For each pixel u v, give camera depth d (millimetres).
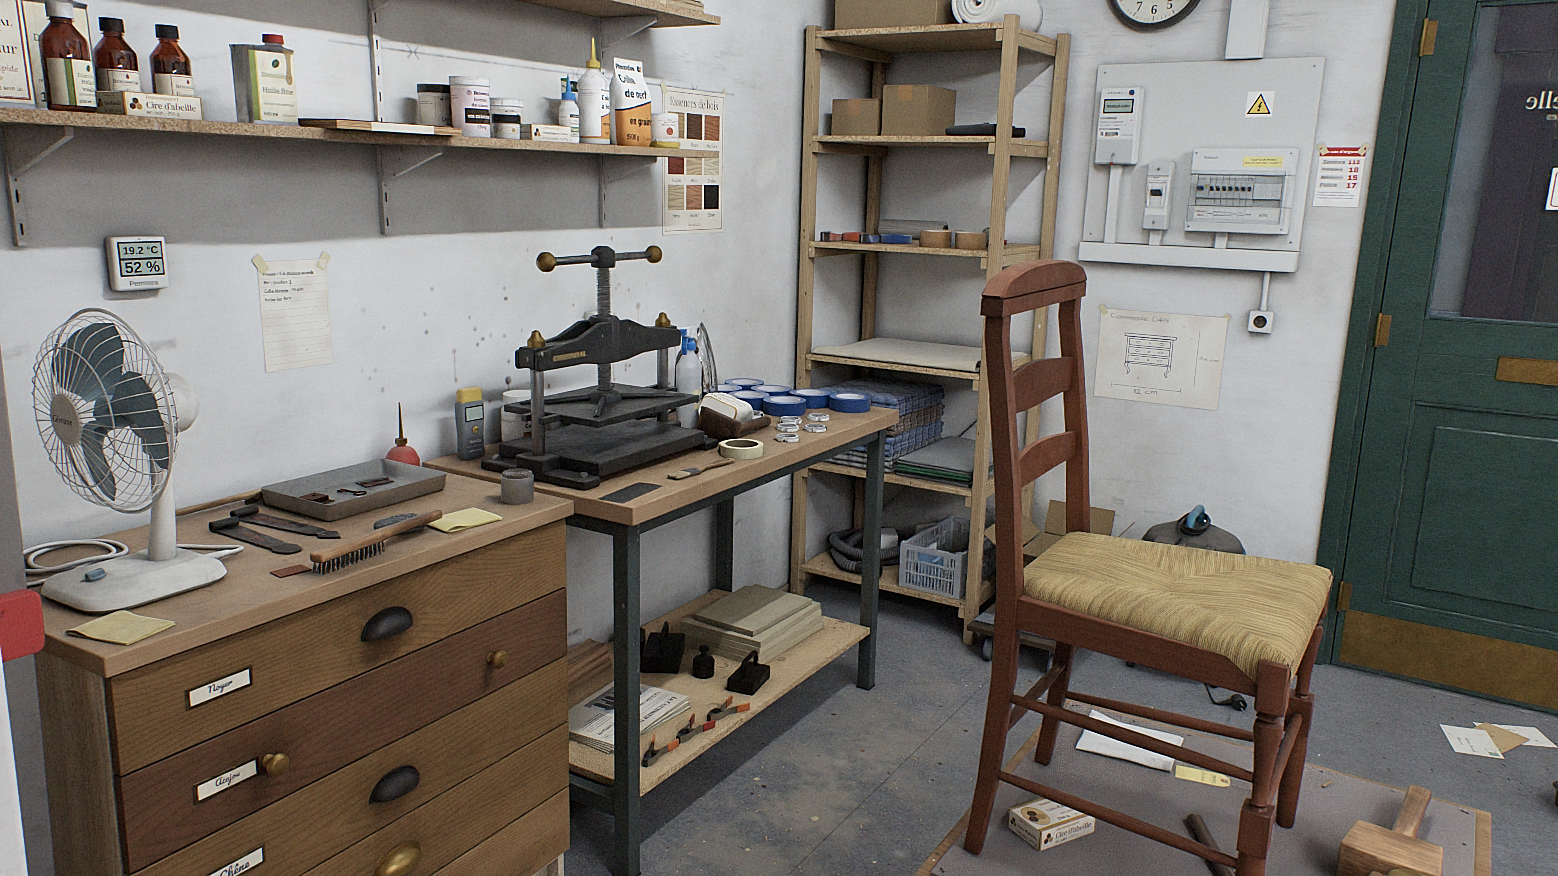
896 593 4159
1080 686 3439
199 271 2055
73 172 1857
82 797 1599
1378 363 3418
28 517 1871
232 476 2164
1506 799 2890
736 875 2474
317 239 2248
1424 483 3423
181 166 2003
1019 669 3545
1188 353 3694
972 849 1782
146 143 1948
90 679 1530
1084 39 3696
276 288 2187
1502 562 3349
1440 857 1700
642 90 2704
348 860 1886
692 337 2883
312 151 2214
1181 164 3590
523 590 2152
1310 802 1966
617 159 2882
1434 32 3206
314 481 2232
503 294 2692
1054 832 1804
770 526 3916
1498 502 3327
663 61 3081
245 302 2137
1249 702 3370
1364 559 3533
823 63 3794
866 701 3300
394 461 2344
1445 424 3368
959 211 4022
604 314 2511
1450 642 3451
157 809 1587
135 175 1939
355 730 1859
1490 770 3029
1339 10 3313
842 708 3253
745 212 3518
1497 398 3279
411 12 2366
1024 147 3587
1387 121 3288
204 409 2098
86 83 1661
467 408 2517
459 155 2523
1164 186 3561
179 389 1701
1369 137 3328
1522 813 2829
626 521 2234
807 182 3729
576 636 3099
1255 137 3467
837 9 3625
